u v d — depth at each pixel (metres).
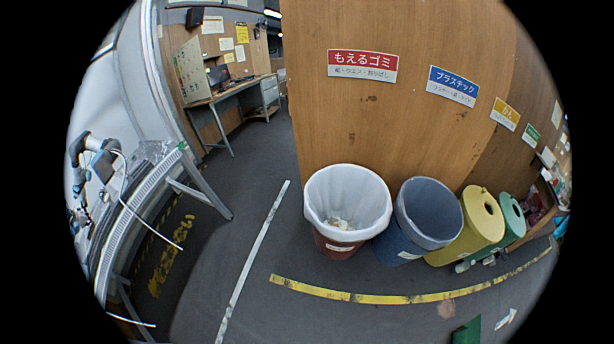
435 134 0.485
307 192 0.541
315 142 0.682
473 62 0.225
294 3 0.269
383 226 0.459
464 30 0.159
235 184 1.258
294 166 1.405
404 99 0.439
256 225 0.968
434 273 0.631
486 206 0.468
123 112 0.400
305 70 0.457
